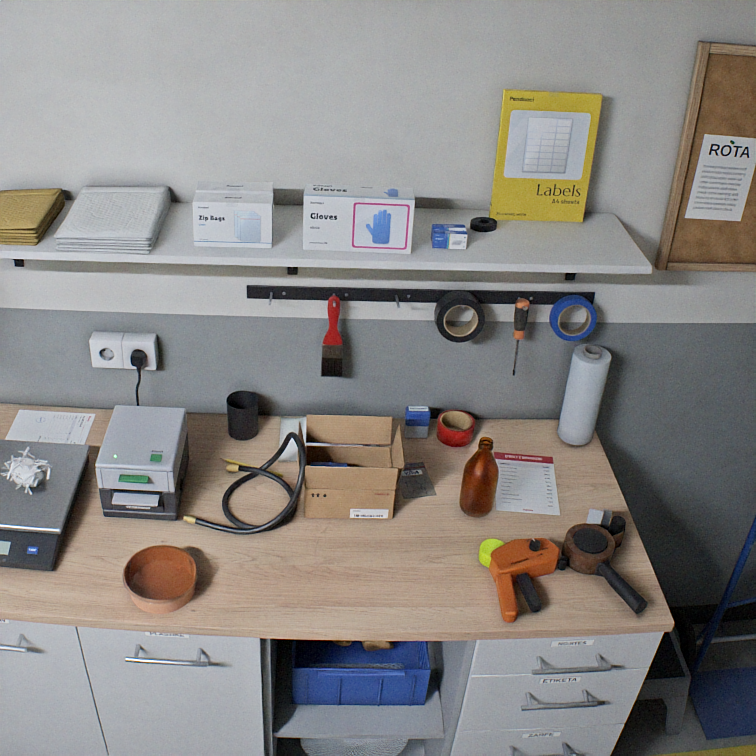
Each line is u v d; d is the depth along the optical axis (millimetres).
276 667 1981
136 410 1924
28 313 2068
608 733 1772
